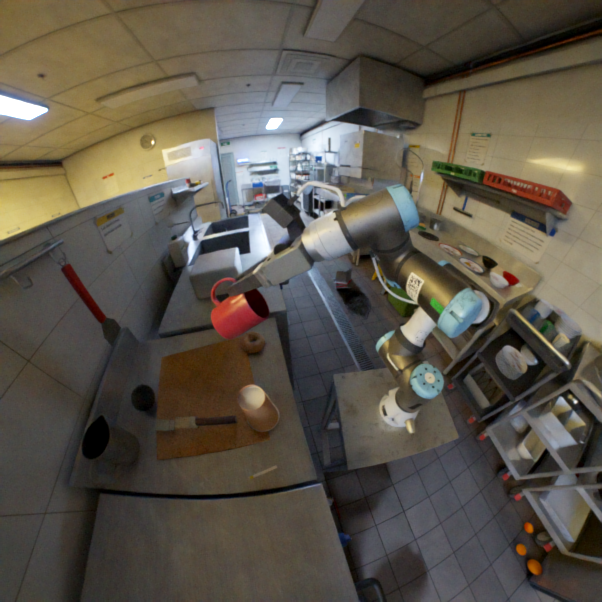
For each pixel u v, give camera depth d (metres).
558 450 0.385
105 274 0.507
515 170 0.755
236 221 1.982
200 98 1.541
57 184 1.504
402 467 0.909
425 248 1.374
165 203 1.044
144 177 2.352
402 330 0.454
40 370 0.214
